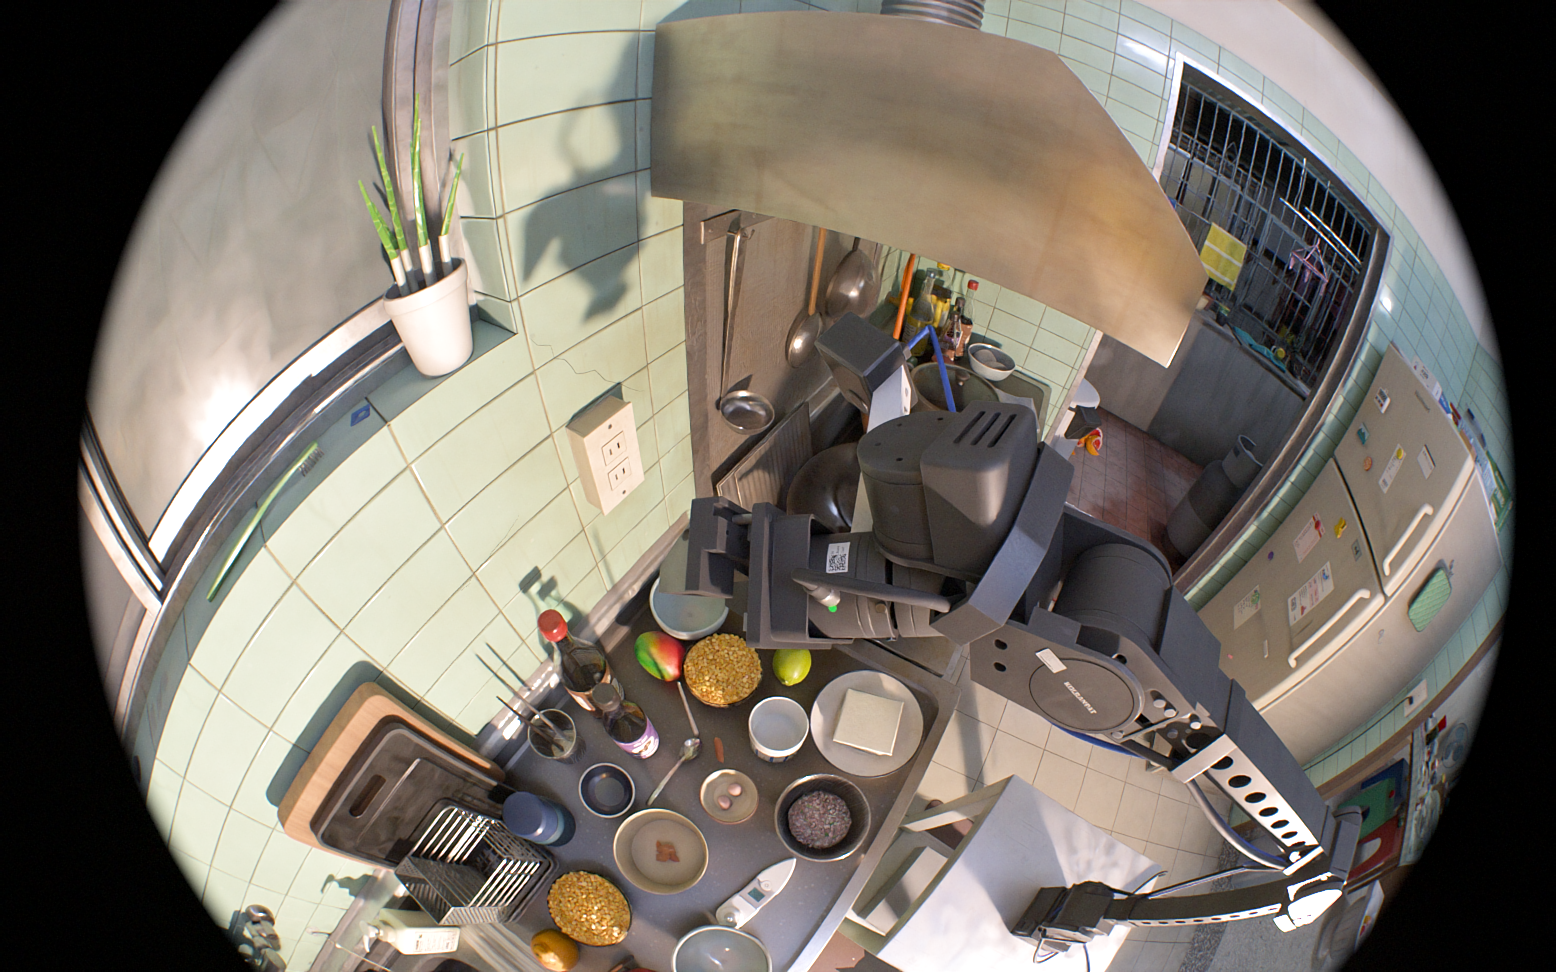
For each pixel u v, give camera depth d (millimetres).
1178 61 519
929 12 375
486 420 385
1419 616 296
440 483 360
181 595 118
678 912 481
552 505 519
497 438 406
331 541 261
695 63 301
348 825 238
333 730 256
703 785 602
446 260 282
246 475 204
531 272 353
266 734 186
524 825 442
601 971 388
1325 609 671
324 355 274
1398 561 383
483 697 509
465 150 252
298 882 160
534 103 249
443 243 271
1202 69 484
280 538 207
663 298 532
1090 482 2363
